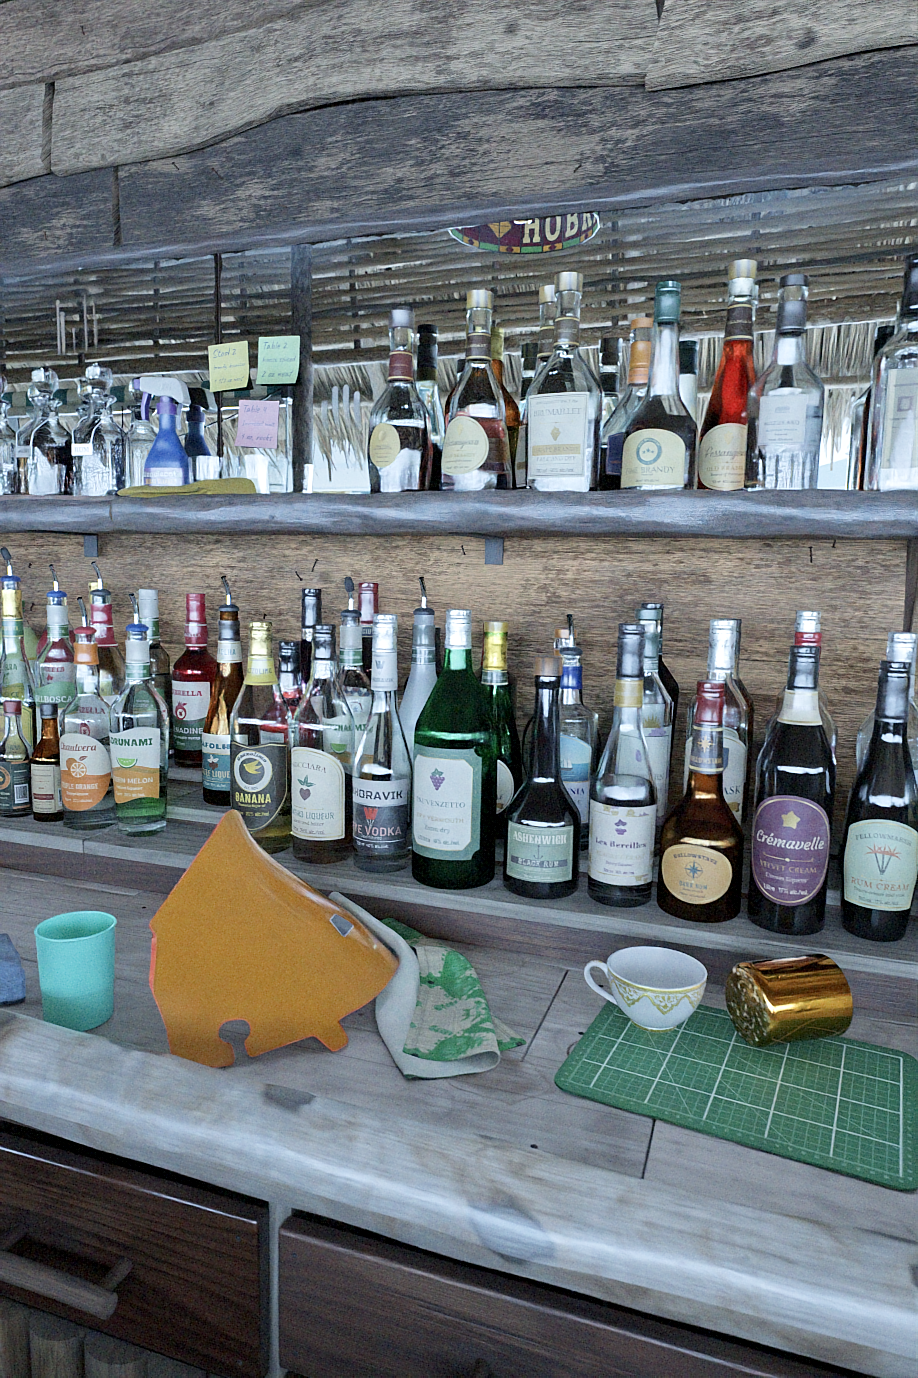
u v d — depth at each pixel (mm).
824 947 956
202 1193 765
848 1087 798
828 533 1023
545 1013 933
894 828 946
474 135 1362
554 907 1054
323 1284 719
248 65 1450
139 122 1518
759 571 1274
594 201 1252
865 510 985
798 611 1187
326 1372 728
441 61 1343
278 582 1535
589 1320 646
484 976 1010
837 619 1250
